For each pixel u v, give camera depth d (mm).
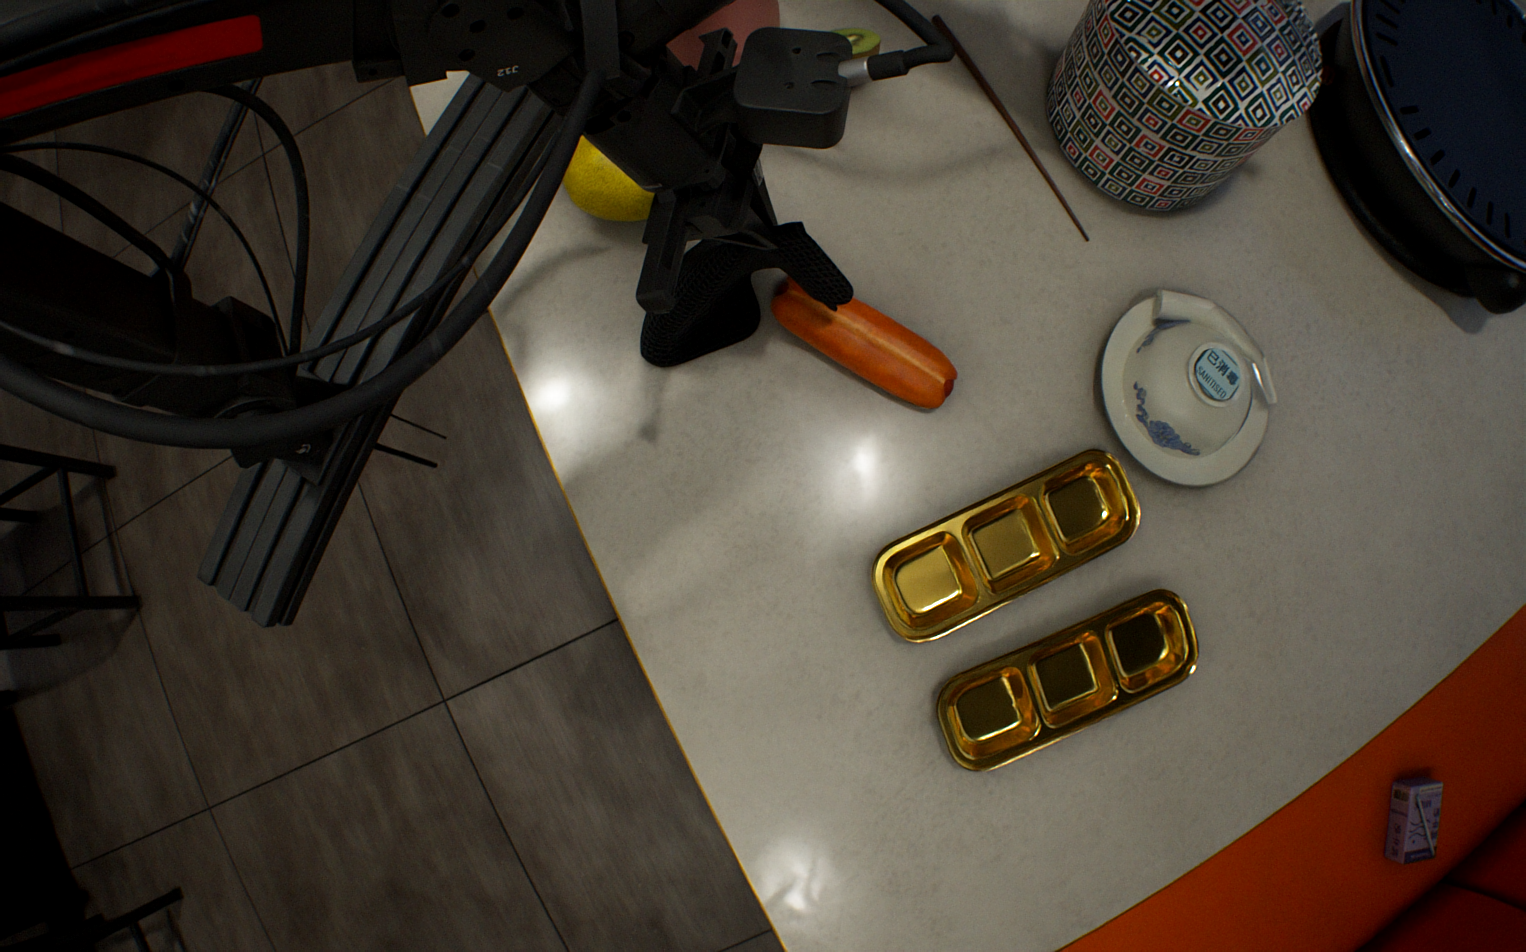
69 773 1247
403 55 233
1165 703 555
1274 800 545
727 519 571
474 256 227
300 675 1283
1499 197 499
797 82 304
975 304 591
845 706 555
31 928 1196
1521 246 496
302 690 1279
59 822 1233
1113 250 598
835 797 547
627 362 585
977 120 611
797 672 558
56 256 258
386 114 1416
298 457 509
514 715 1279
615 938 1232
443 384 1348
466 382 1348
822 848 542
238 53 200
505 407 1343
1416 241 582
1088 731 553
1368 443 580
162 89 193
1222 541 570
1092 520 572
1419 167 498
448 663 1289
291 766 1262
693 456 576
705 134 345
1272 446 580
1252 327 592
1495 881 751
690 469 575
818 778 549
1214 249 600
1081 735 552
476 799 1261
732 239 436
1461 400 586
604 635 1297
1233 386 520
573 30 255
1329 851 813
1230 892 809
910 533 549
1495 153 503
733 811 546
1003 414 581
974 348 587
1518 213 498
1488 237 497
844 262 595
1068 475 566
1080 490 574
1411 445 581
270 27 198
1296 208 606
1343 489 576
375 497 1323
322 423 181
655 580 566
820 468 576
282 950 1215
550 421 579
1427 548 570
